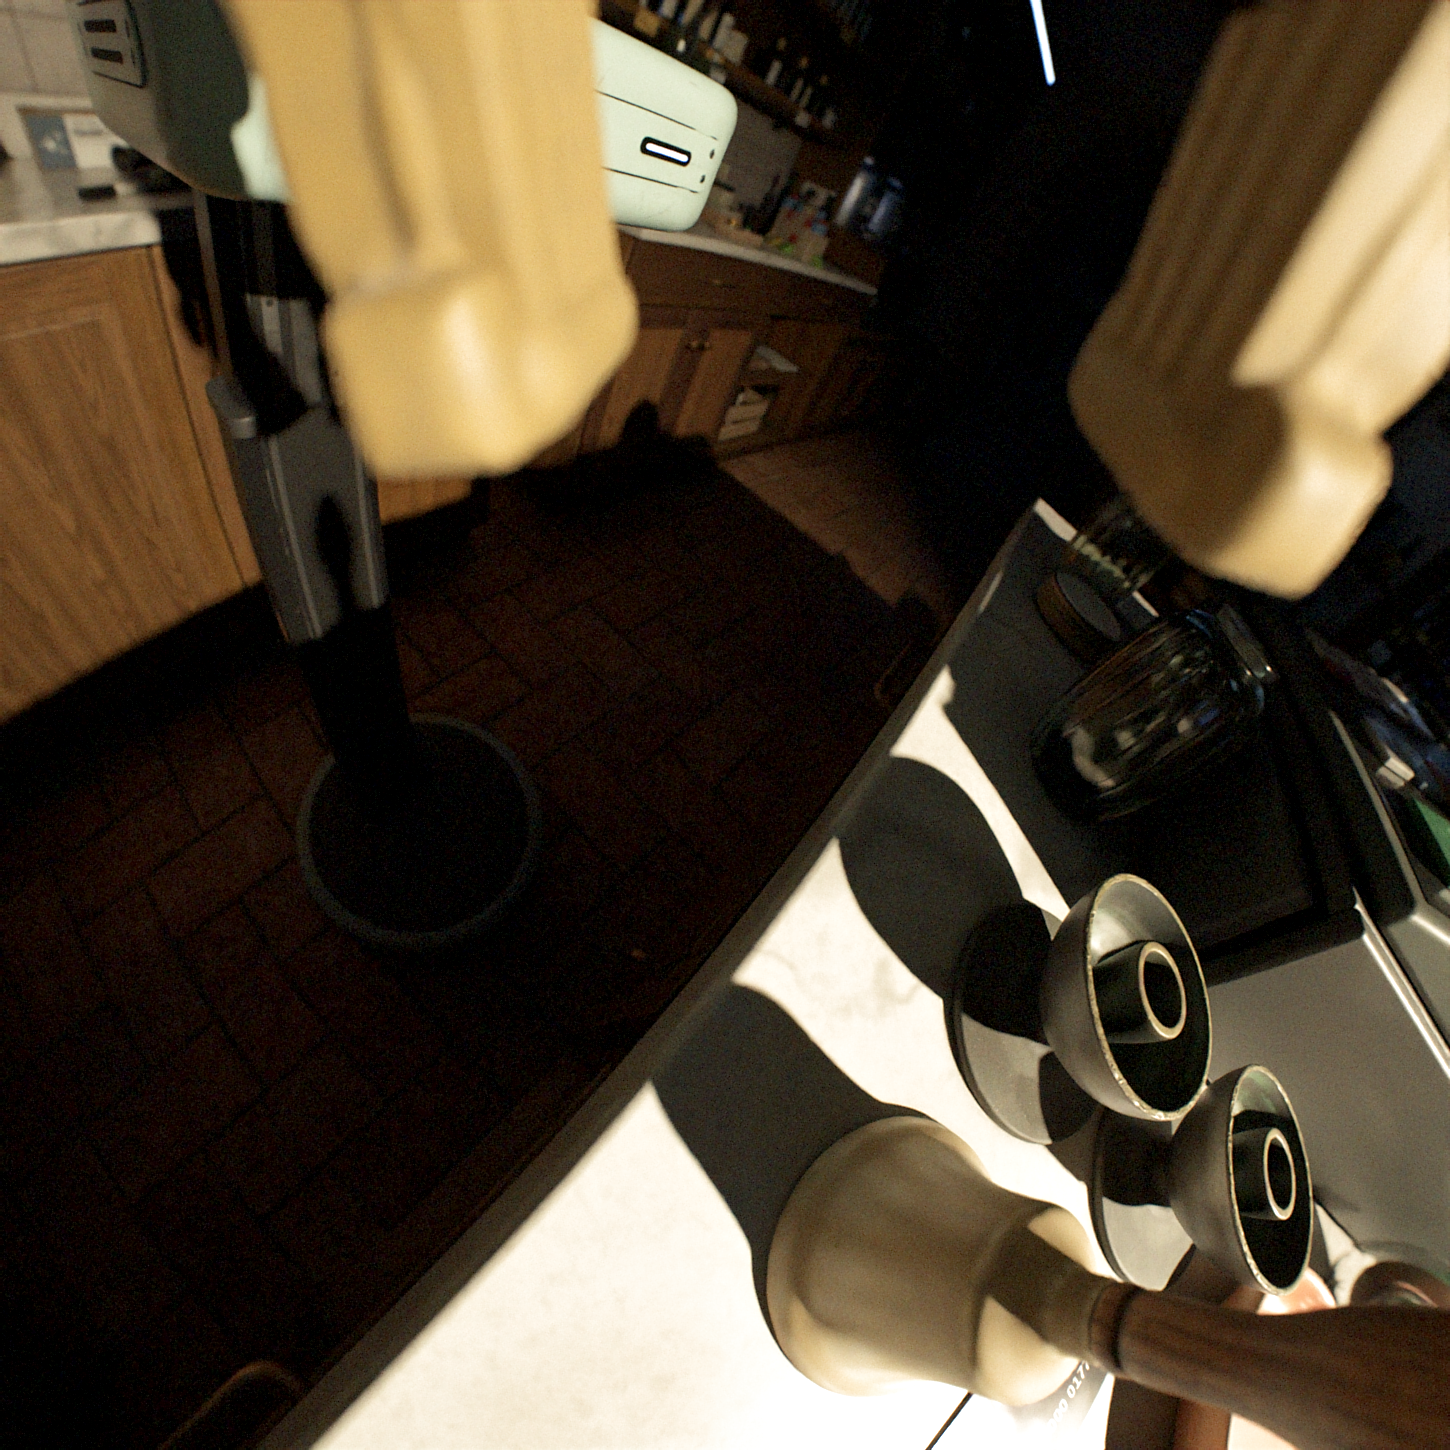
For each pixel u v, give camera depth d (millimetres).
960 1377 60
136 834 686
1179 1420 84
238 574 810
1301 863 139
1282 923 193
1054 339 5648
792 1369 84
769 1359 84
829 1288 88
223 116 70
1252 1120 134
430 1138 674
